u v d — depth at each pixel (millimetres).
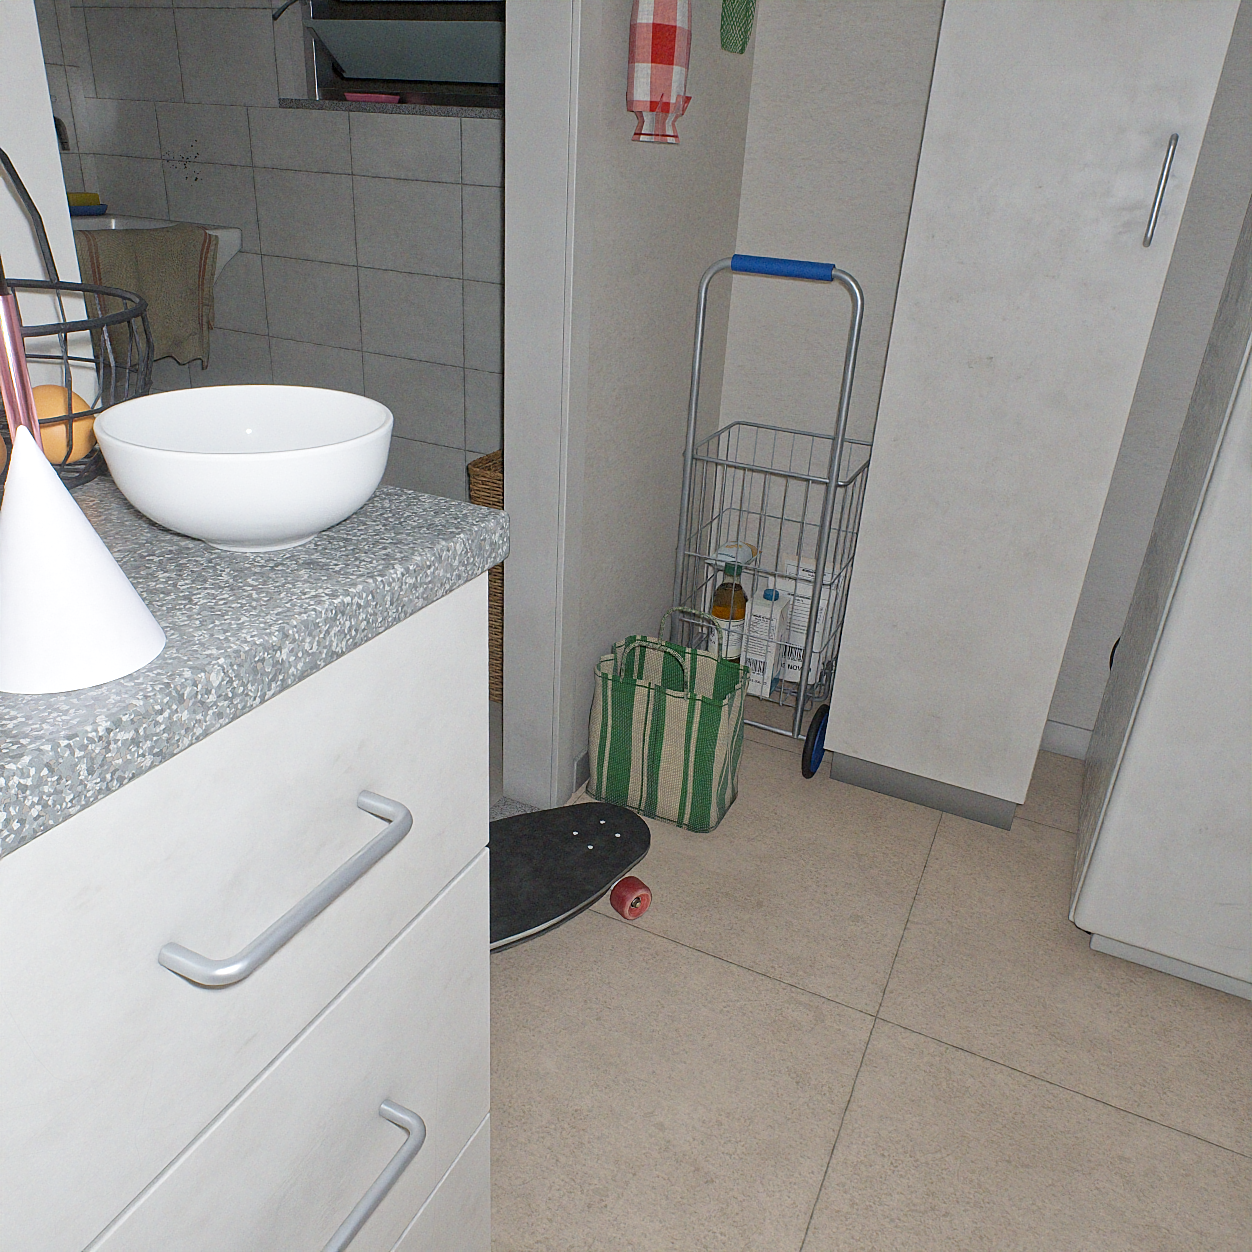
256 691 421
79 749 347
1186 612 1267
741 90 1850
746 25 1635
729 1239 1119
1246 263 1413
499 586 2132
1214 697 1290
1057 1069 1357
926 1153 1231
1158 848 1394
